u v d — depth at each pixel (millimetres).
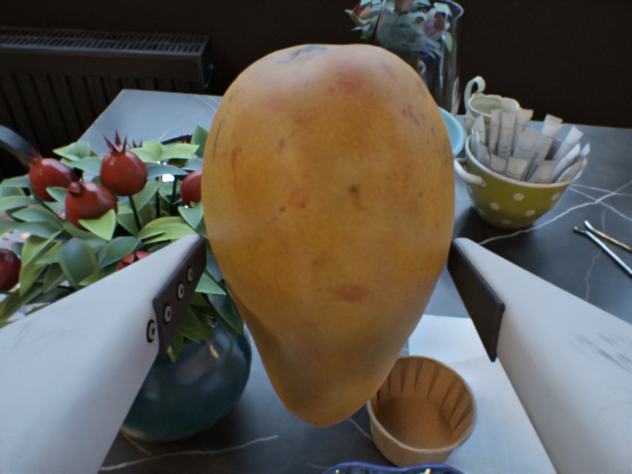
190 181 242
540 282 98
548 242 520
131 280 97
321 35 1007
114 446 339
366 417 364
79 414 64
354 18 552
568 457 66
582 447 63
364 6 539
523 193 473
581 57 1028
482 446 350
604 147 674
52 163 251
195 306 276
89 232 246
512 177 469
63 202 224
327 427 357
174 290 100
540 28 991
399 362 355
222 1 966
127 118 677
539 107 1103
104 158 231
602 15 972
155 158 272
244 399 370
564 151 512
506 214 501
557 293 93
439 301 452
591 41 1006
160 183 267
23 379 64
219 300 265
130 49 907
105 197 221
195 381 291
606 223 548
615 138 694
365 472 246
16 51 900
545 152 526
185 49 942
